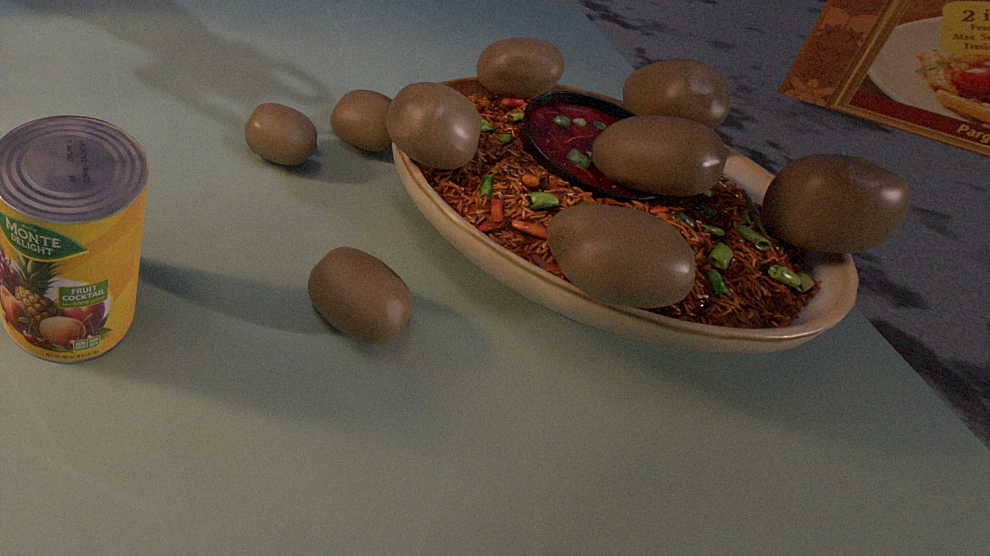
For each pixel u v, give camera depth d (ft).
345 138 1.495
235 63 1.851
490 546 0.832
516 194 1.106
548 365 1.051
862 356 1.073
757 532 0.850
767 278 0.989
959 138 0.794
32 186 0.922
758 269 1.006
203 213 1.336
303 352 1.065
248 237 1.281
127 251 0.953
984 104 0.767
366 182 1.424
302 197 1.380
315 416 0.974
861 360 1.067
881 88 0.837
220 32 2.010
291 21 2.079
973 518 0.868
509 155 1.187
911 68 0.807
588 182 1.115
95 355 1.048
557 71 1.285
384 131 1.432
